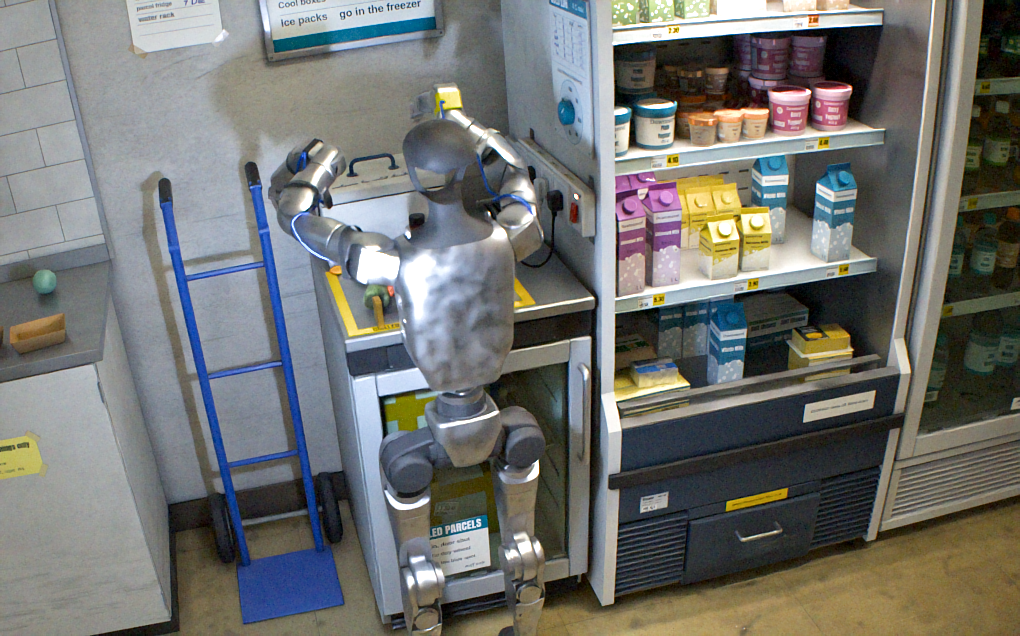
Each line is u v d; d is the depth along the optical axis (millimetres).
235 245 2545
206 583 2786
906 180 2022
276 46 2273
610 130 1839
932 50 1822
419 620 2162
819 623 2341
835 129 2089
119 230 2473
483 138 1837
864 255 2243
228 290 2611
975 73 1819
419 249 1677
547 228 2304
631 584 2440
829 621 2341
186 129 2359
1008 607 2266
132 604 2473
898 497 2472
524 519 2131
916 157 1967
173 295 2594
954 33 1795
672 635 2390
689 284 2208
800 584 2463
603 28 1726
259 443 2883
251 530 2960
